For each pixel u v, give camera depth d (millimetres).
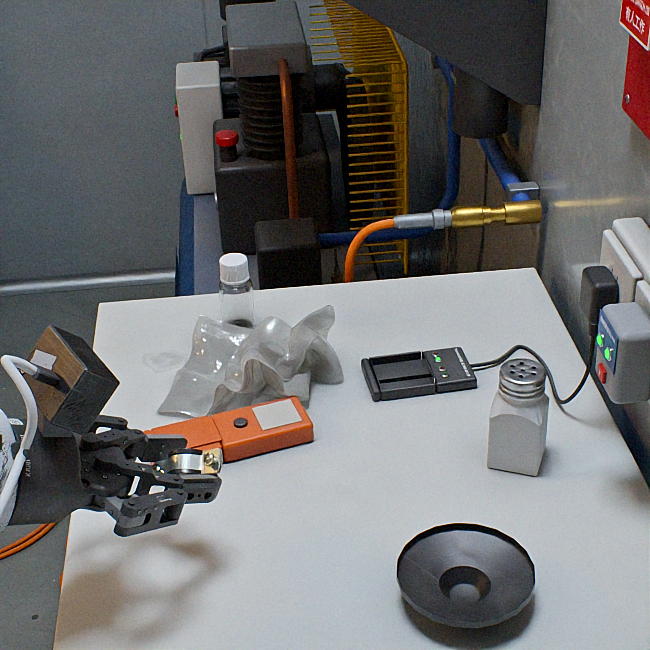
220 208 1883
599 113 1102
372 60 1718
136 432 901
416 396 1112
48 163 2861
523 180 1419
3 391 2643
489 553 902
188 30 2718
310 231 1626
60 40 2701
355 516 970
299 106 1843
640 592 884
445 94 1889
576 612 869
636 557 916
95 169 2882
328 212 1905
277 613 880
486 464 1021
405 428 1070
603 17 1067
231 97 2209
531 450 989
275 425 1044
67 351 783
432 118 2032
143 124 2832
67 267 3021
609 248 989
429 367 1126
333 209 2070
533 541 936
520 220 1314
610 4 1044
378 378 1127
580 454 1028
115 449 869
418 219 1308
